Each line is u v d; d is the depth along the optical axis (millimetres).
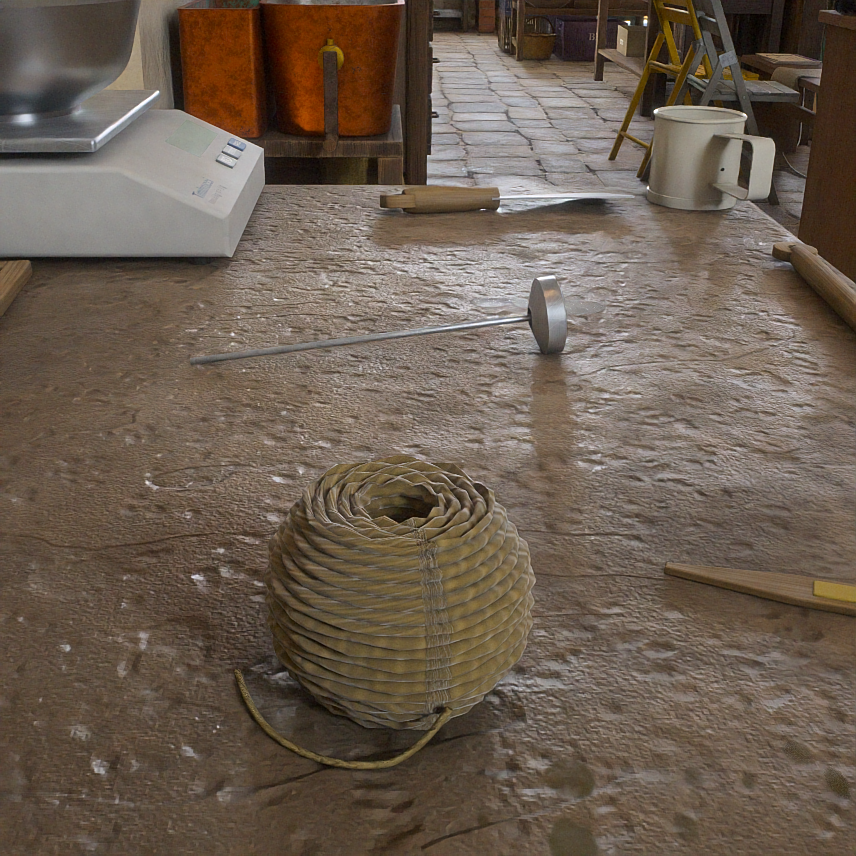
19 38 775
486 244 885
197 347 666
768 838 313
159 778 333
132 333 687
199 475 514
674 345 680
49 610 412
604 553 455
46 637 397
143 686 372
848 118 2689
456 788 331
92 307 732
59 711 360
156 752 343
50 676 376
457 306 742
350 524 339
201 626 405
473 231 921
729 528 475
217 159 911
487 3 11238
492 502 352
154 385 611
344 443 547
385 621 323
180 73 2744
